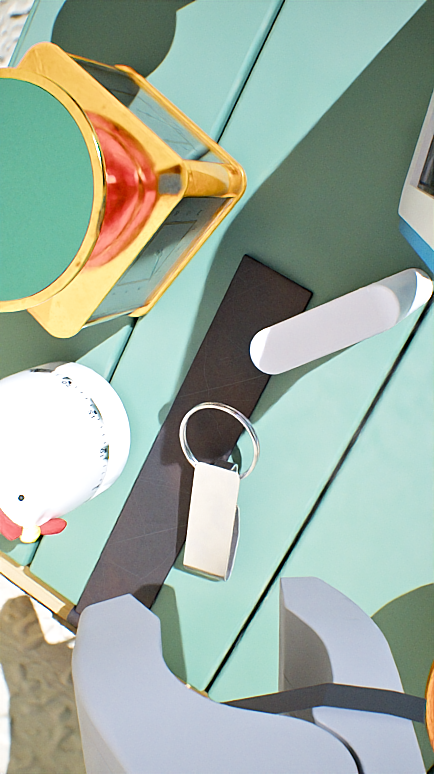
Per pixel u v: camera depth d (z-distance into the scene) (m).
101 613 0.265
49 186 0.300
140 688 0.220
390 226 0.374
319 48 0.370
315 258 0.389
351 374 0.392
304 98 0.376
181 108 0.398
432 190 0.301
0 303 0.317
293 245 0.391
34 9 0.441
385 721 0.204
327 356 0.395
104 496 0.452
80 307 0.349
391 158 0.368
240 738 0.201
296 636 0.256
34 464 0.379
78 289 0.348
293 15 0.371
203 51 0.389
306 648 0.250
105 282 0.343
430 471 0.387
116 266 0.340
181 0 0.388
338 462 0.409
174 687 0.220
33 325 0.449
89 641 0.246
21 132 0.300
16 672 0.468
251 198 0.394
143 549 0.446
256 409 0.412
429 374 0.379
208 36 0.386
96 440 0.403
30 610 0.520
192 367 0.417
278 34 0.375
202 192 0.347
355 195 0.377
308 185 0.383
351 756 0.194
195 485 0.411
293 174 0.385
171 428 0.427
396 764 0.191
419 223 0.288
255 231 0.396
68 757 0.431
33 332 0.449
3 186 0.307
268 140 0.386
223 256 0.404
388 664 0.224
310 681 0.251
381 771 0.189
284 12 0.372
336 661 0.227
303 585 0.276
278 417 0.409
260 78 0.382
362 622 0.246
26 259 0.309
